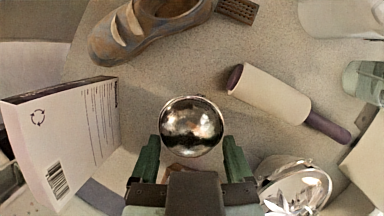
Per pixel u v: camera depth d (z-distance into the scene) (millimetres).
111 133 209
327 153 237
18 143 78
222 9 173
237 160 147
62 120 116
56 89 113
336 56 190
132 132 238
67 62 209
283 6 177
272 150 237
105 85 182
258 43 194
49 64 1006
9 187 1108
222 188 107
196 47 199
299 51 193
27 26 385
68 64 210
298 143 232
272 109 177
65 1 494
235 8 172
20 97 81
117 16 143
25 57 989
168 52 202
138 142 242
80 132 142
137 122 232
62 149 116
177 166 232
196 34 194
